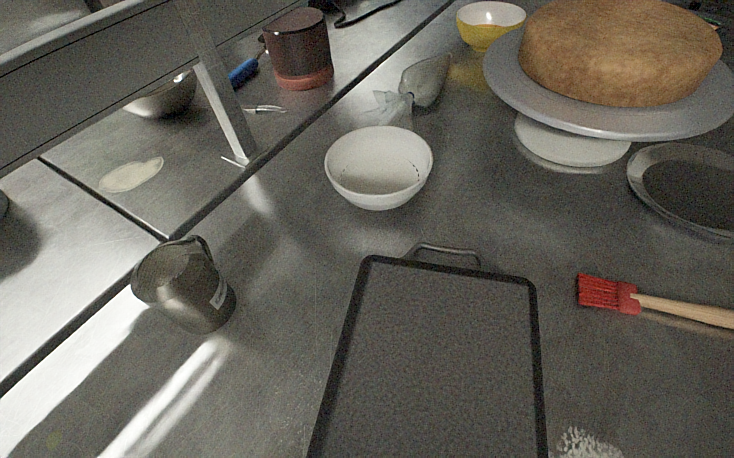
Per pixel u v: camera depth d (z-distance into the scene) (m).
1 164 0.300
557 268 0.388
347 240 0.434
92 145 0.607
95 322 0.388
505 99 0.422
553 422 0.296
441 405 0.295
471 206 0.454
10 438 0.317
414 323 0.343
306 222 0.457
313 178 0.510
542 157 0.500
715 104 0.377
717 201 0.428
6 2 1.562
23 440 0.316
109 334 0.377
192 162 0.555
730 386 0.302
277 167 0.531
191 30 0.391
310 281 0.401
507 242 0.415
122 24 0.335
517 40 0.503
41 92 0.304
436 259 0.407
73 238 0.471
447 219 0.443
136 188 0.526
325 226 0.451
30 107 0.302
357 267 0.408
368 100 0.630
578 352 0.330
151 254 0.335
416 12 0.869
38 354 0.375
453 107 0.597
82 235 0.473
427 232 0.433
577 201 0.446
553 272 0.385
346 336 0.340
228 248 0.440
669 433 0.284
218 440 0.305
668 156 0.478
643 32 0.381
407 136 0.467
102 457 0.303
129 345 0.367
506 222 0.433
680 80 0.353
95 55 0.327
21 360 0.366
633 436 0.285
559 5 0.442
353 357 0.326
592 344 0.334
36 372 0.356
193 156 0.565
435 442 0.279
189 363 0.351
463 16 0.725
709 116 0.365
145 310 0.393
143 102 0.573
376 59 0.729
